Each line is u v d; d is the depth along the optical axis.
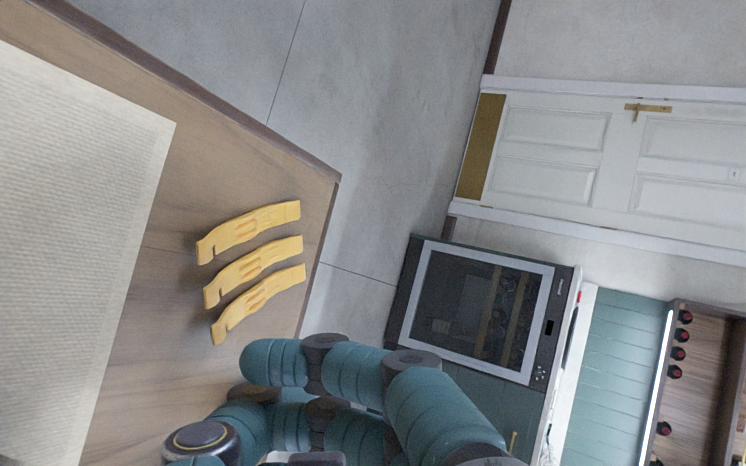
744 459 2.189
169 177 0.309
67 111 0.245
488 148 3.294
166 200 0.310
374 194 2.261
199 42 1.217
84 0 0.955
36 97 0.231
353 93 1.923
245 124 0.360
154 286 0.314
